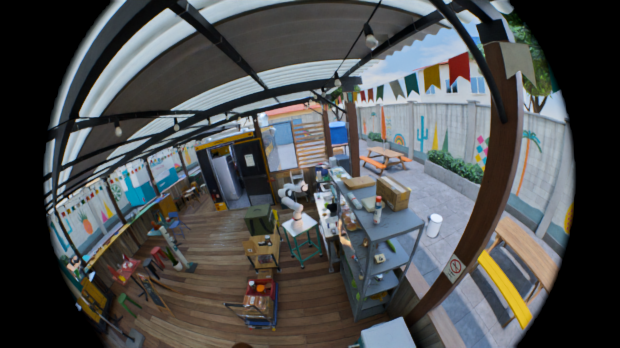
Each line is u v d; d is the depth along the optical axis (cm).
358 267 144.9
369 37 36.2
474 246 45.0
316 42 95.3
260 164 419.5
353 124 219.0
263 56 99.6
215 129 526.7
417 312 84.4
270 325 143.1
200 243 326.3
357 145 231.5
